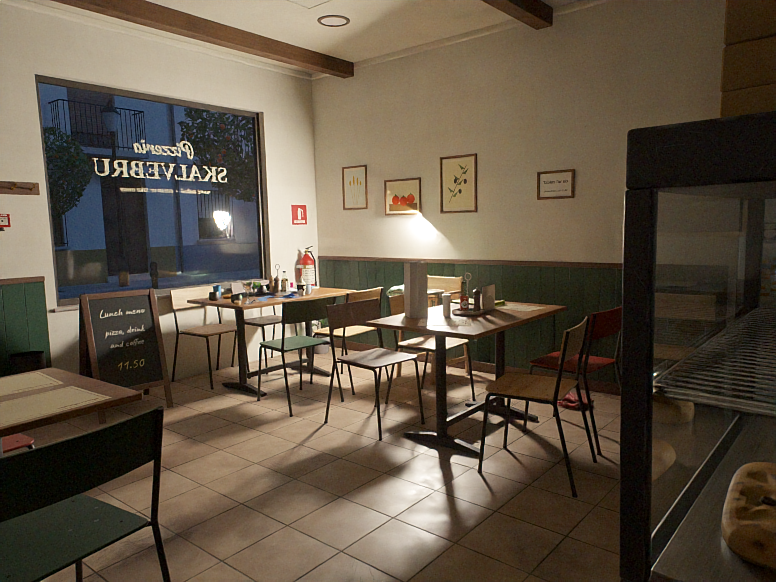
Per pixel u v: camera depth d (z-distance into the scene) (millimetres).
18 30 4106
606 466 3144
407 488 2924
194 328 5071
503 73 4742
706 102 3849
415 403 4289
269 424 3912
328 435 3679
